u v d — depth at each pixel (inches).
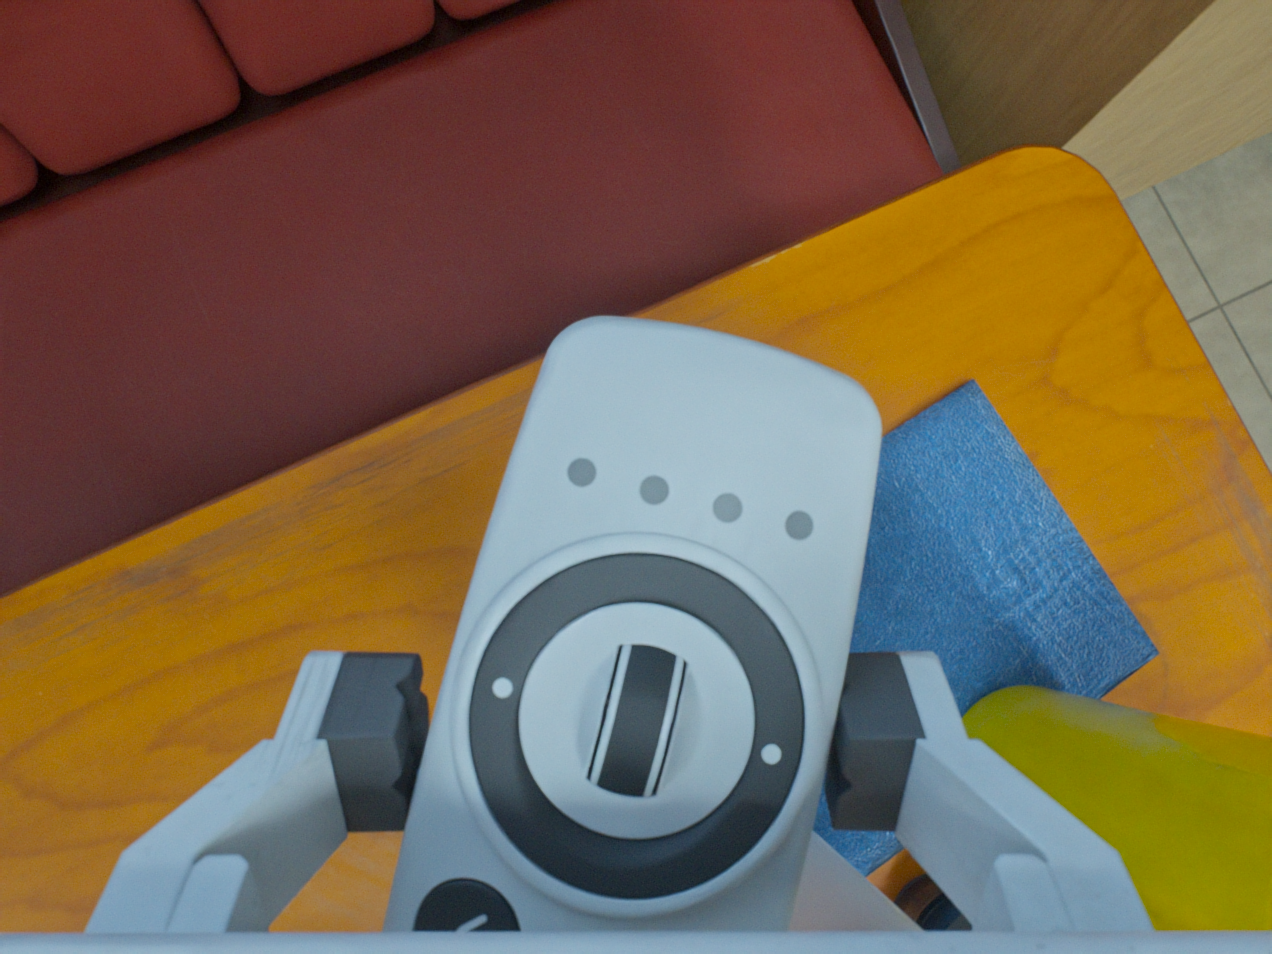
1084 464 17.50
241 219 29.19
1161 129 34.62
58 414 28.05
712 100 30.66
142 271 28.79
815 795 4.98
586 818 4.87
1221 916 9.76
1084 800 12.36
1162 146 37.77
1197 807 10.49
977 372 17.62
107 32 25.06
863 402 5.09
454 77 30.25
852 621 5.04
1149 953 3.59
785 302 17.59
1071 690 16.80
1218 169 51.04
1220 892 9.78
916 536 16.98
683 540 4.86
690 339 5.04
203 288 28.82
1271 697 17.10
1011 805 4.48
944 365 17.60
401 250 29.35
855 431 5.03
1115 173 38.67
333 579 16.41
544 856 4.78
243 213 29.22
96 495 27.79
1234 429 17.76
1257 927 9.26
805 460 4.96
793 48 31.08
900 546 16.94
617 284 29.61
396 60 33.69
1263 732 17.00
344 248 29.26
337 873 15.75
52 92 25.95
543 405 5.04
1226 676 17.10
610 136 30.28
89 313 28.52
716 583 4.87
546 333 29.26
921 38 34.42
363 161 29.68
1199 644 17.15
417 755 5.49
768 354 5.05
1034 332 17.80
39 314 28.42
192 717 15.96
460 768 4.84
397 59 33.69
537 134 30.14
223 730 15.96
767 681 4.89
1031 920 4.00
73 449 27.93
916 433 17.25
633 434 4.94
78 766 15.75
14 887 15.43
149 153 32.68
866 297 17.70
